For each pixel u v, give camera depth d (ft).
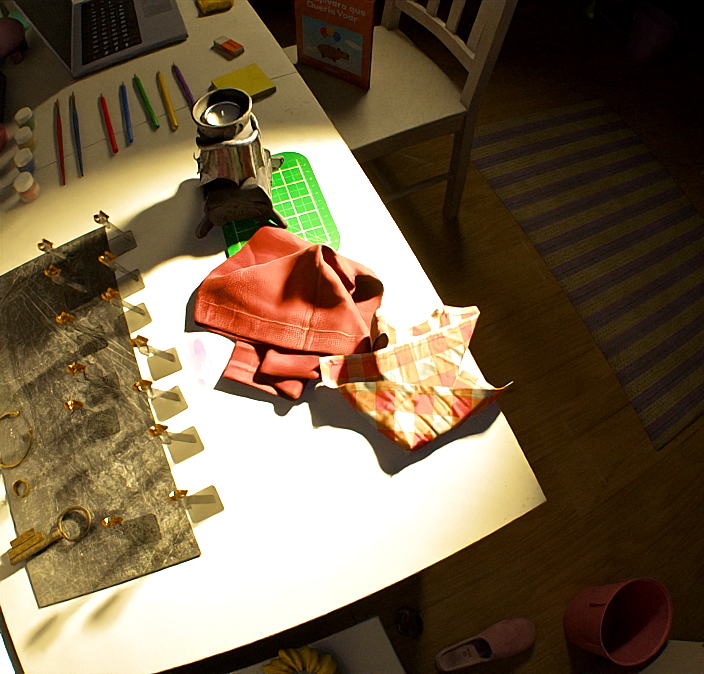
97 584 1.489
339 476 1.679
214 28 2.669
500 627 3.431
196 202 2.114
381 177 4.405
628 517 3.899
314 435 1.732
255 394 1.785
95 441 1.692
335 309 1.842
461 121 3.816
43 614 1.429
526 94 5.964
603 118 5.859
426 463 1.699
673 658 2.581
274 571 1.548
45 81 2.527
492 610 3.622
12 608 1.423
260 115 2.333
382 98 3.704
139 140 2.274
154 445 1.696
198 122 1.600
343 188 2.150
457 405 1.725
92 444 1.687
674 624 3.461
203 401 1.771
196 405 1.764
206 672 2.383
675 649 2.687
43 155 2.258
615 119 5.874
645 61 6.543
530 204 5.190
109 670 1.371
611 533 3.849
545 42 6.553
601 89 6.159
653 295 4.778
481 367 4.450
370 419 1.729
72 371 1.603
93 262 1.986
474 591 3.690
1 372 1.782
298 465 1.691
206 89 2.421
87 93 2.448
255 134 1.721
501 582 3.715
